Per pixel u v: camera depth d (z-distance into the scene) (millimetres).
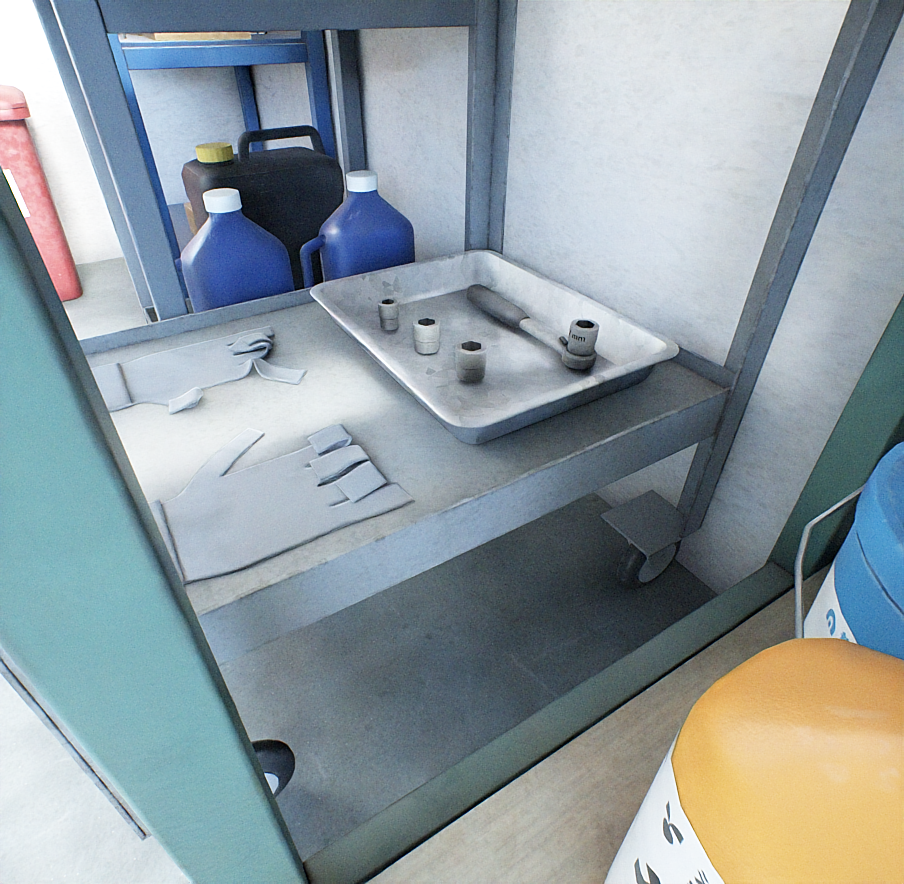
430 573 763
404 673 649
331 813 536
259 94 1646
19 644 142
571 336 571
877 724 165
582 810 377
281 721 606
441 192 989
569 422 517
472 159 749
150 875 501
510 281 726
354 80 1094
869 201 458
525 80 736
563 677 643
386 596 734
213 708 193
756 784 178
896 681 177
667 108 580
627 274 693
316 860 372
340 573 380
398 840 380
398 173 1097
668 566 736
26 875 504
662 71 572
